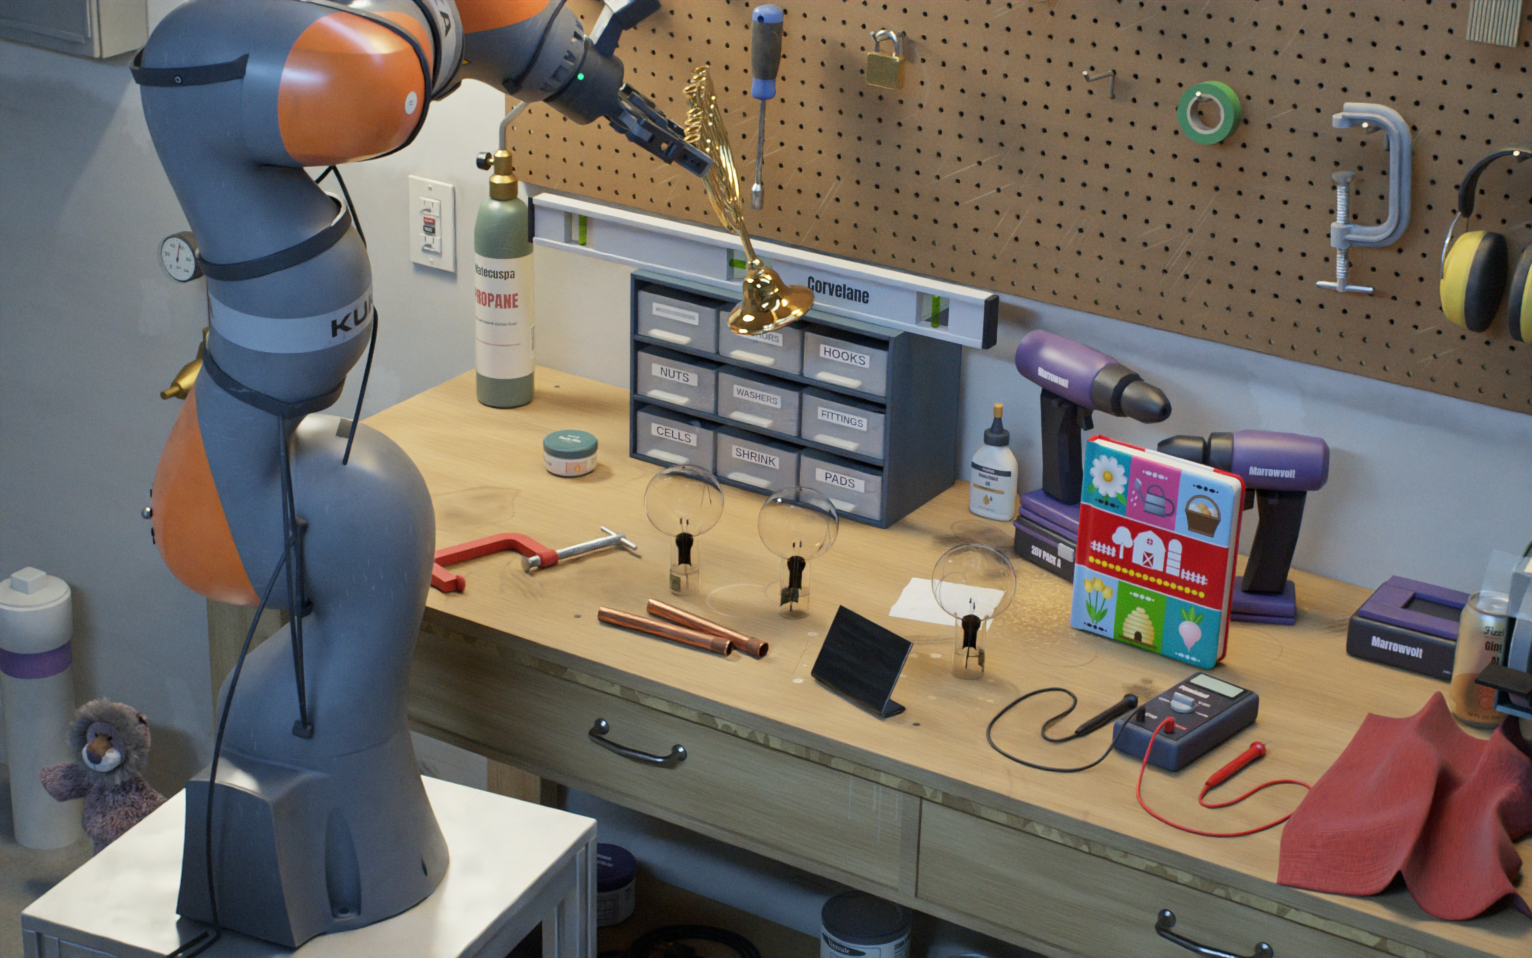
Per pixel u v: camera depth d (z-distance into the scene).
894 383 3.095
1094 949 2.684
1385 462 3.005
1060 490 3.050
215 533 2.462
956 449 3.261
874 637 2.774
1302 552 3.093
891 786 2.708
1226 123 2.900
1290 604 2.961
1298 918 2.509
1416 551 3.019
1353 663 2.892
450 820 2.766
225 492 2.443
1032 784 2.644
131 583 4.146
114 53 3.729
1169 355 3.104
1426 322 2.902
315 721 2.536
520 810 2.788
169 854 2.693
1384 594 2.919
